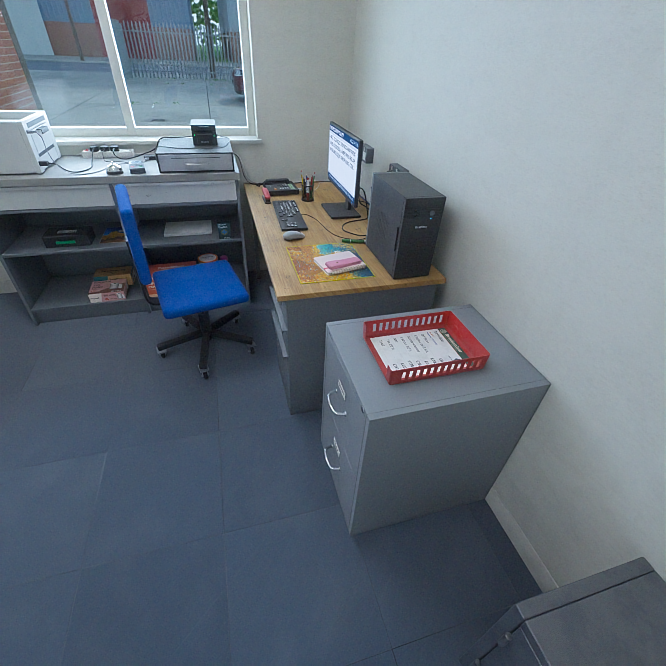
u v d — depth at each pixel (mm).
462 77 1410
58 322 2449
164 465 1670
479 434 1253
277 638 1203
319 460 1728
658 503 913
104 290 2442
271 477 1649
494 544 1466
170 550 1395
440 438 1199
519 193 1215
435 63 1563
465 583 1353
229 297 1951
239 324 2524
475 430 1229
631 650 804
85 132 2351
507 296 1331
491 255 1384
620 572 928
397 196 1459
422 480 1344
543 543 1314
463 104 1425
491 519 1545
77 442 1742
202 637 1195
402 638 1218
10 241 2218
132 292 2556
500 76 1228
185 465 1675
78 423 1827
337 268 1620
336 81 2462
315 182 2686
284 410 1953
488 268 1410
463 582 1356
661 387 873
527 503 1368
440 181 1641
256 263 2923
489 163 1331
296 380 1787
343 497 1490
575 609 861
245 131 2590
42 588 1279
